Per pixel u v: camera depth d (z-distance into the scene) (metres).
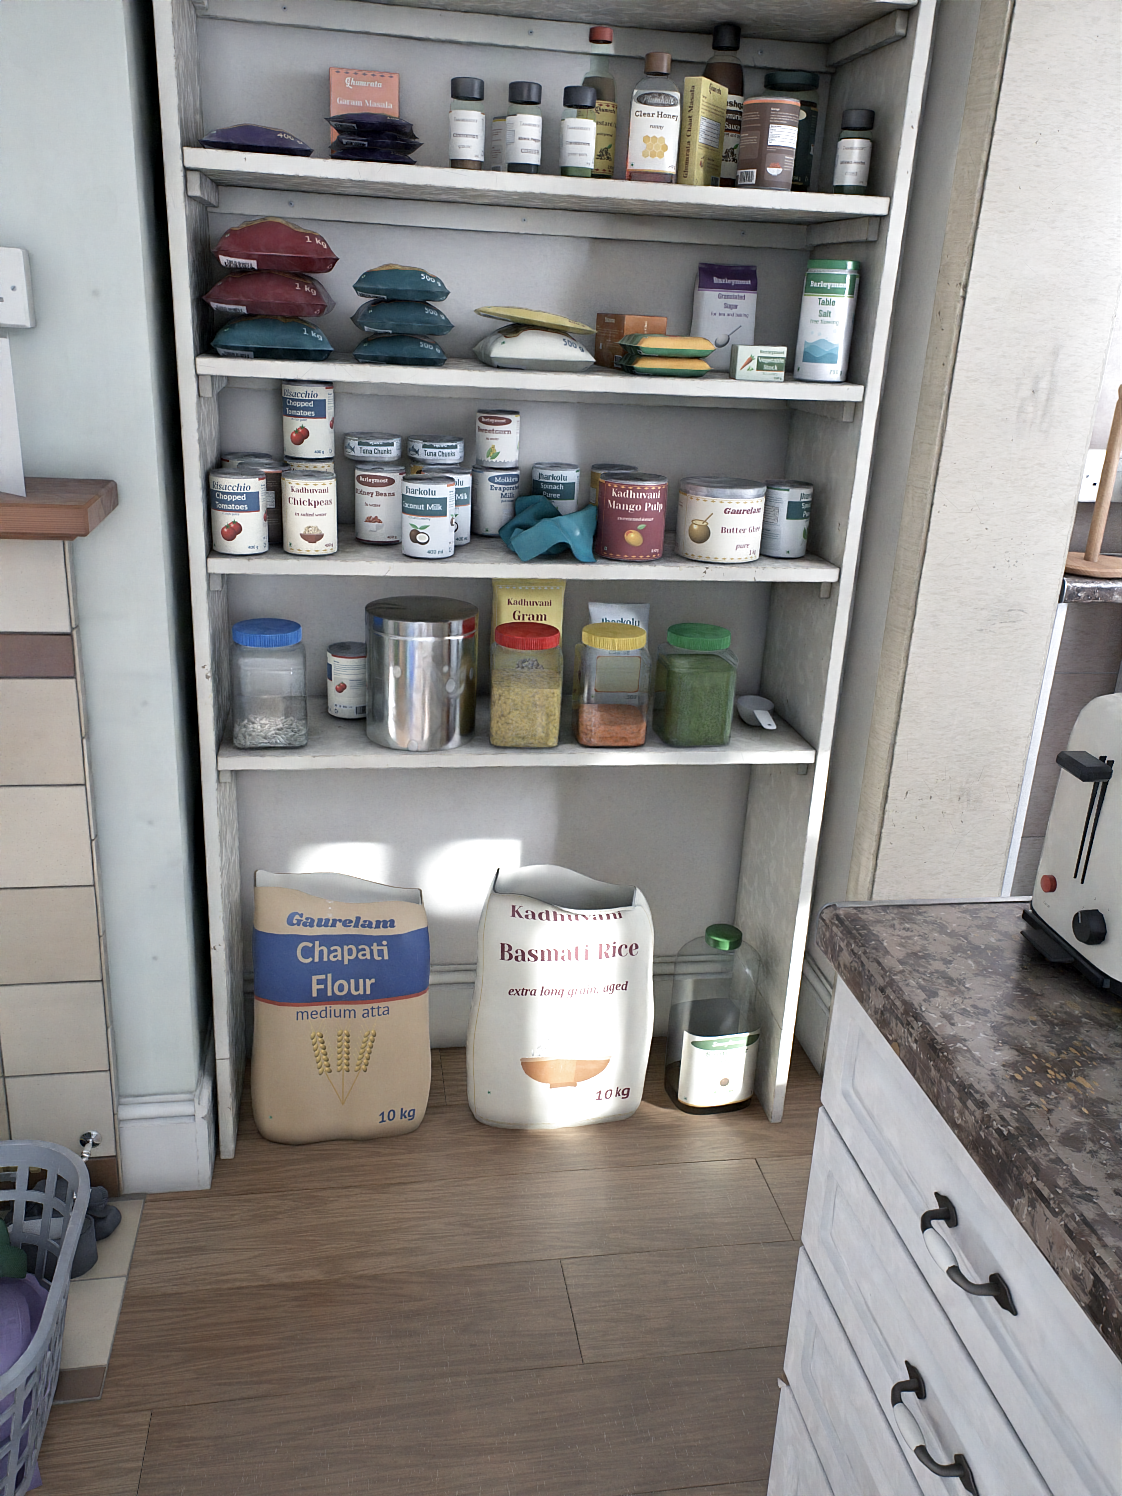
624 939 2.039
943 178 1.857
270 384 1.879
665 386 1.708
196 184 1.555
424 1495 1.487
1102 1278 0.620
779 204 1.650
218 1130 2.077
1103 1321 0.619
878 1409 0.934
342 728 1.930
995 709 2.030
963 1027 0.815
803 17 1.687
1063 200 1.762
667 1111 2.198
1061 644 2.278
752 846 2.256
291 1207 1.927
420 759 1.841
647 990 2.092
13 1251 1.562
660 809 2.263
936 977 0.874
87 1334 1.679
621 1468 1.533
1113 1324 0.611
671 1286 1.813
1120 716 0.853
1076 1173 0.683
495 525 1.929
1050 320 1.819
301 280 1.642
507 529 1.858
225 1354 1.664
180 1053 1.883
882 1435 0.924
